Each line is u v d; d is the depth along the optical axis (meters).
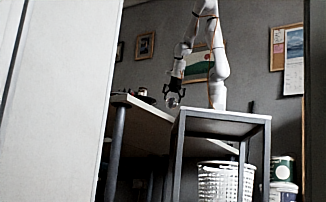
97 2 1.315
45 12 1.123
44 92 1.097
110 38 1.357
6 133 0.986
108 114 2.177
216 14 2.145
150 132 2.519
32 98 1.061
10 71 1.021
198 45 3.600
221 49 2.078
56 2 1.161
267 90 3.100
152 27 4.053
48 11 1.133
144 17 4.167
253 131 1.971
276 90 3.057
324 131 0.397
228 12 3.547
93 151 1.243
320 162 0.391
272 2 3.312
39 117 1.076
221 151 2.901
